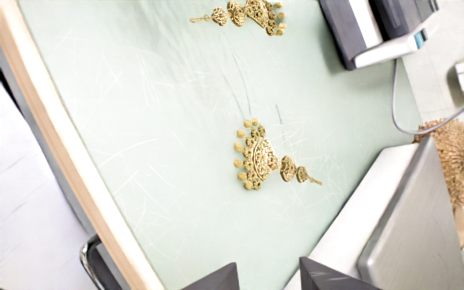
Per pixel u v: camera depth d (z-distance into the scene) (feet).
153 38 0.890
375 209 1.195
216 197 0.962
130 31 0.846
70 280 1.260
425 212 1.257
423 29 1.401
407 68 2.143
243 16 1.105
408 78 2.121
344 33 1.294
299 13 1.364
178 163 0.894
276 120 1.174
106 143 0.771
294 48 1.303
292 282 1.038
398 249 1.054
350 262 1.005
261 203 1.076
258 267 1.032
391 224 1.047
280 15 1.247
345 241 1.109
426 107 2.173
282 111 1.202
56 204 1.271
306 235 1.205
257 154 1.076
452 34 1.883
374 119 1.684
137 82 0.844
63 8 0.734
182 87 0.934
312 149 1.291
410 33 1.349
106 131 0.775
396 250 1.043
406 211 1.128
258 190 1.074
